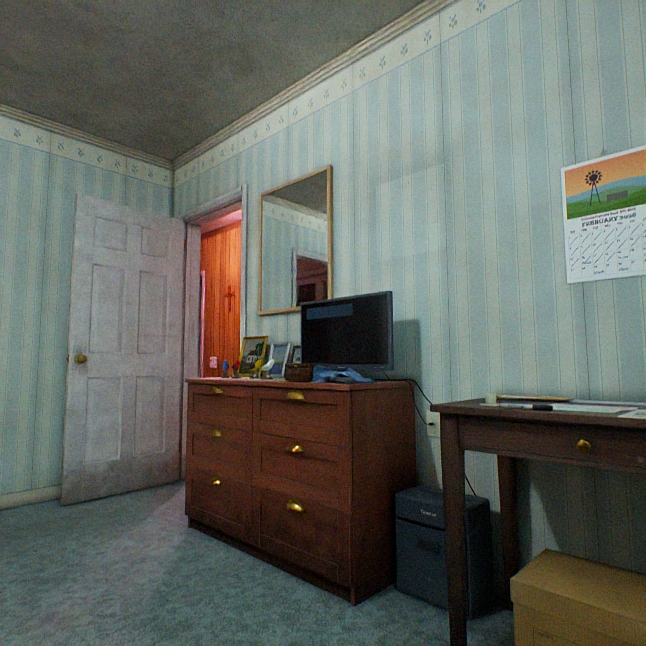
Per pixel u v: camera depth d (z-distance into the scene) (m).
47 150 3.122
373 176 2.298
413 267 2.097
